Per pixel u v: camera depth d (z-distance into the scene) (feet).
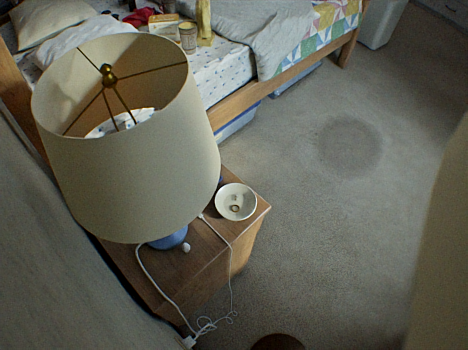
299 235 4.569
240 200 2.576
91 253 1.926
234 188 2.610
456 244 0.225
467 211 0.233
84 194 1.170
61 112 1.428
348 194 5.003
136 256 2.257
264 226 4.647
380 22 6.907
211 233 2.420
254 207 2.485
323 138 5.698
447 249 0.234
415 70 7.303
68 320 0.637
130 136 0.988
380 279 4.153
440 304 0.209
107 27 3.604
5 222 0.685
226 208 2.530
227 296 4.025
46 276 0.723
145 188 1.176
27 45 3.795
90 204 1.214
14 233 0.702
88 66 1.413
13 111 1.946
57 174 1.189
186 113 1.148
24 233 0.792
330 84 6.659
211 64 3.743
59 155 1.036
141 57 1.487
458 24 9.187
